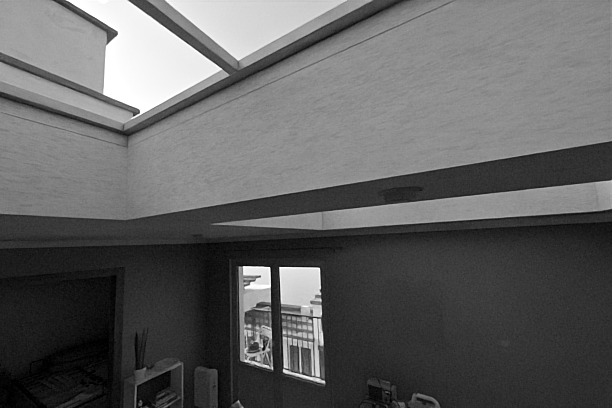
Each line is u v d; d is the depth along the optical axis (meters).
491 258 2.084
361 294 2.616
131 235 2.080
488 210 1.833
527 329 1.940
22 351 4.160
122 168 0.997
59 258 2.438
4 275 2.132
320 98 0.571
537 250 1.942
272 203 0.736
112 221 1.022
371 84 0.512
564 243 1.868
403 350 2.375
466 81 0.426
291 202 0.732
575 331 1.808
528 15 0.390
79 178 0.877
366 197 0.700
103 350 4.578
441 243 2.276
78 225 1.121
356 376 2.583
